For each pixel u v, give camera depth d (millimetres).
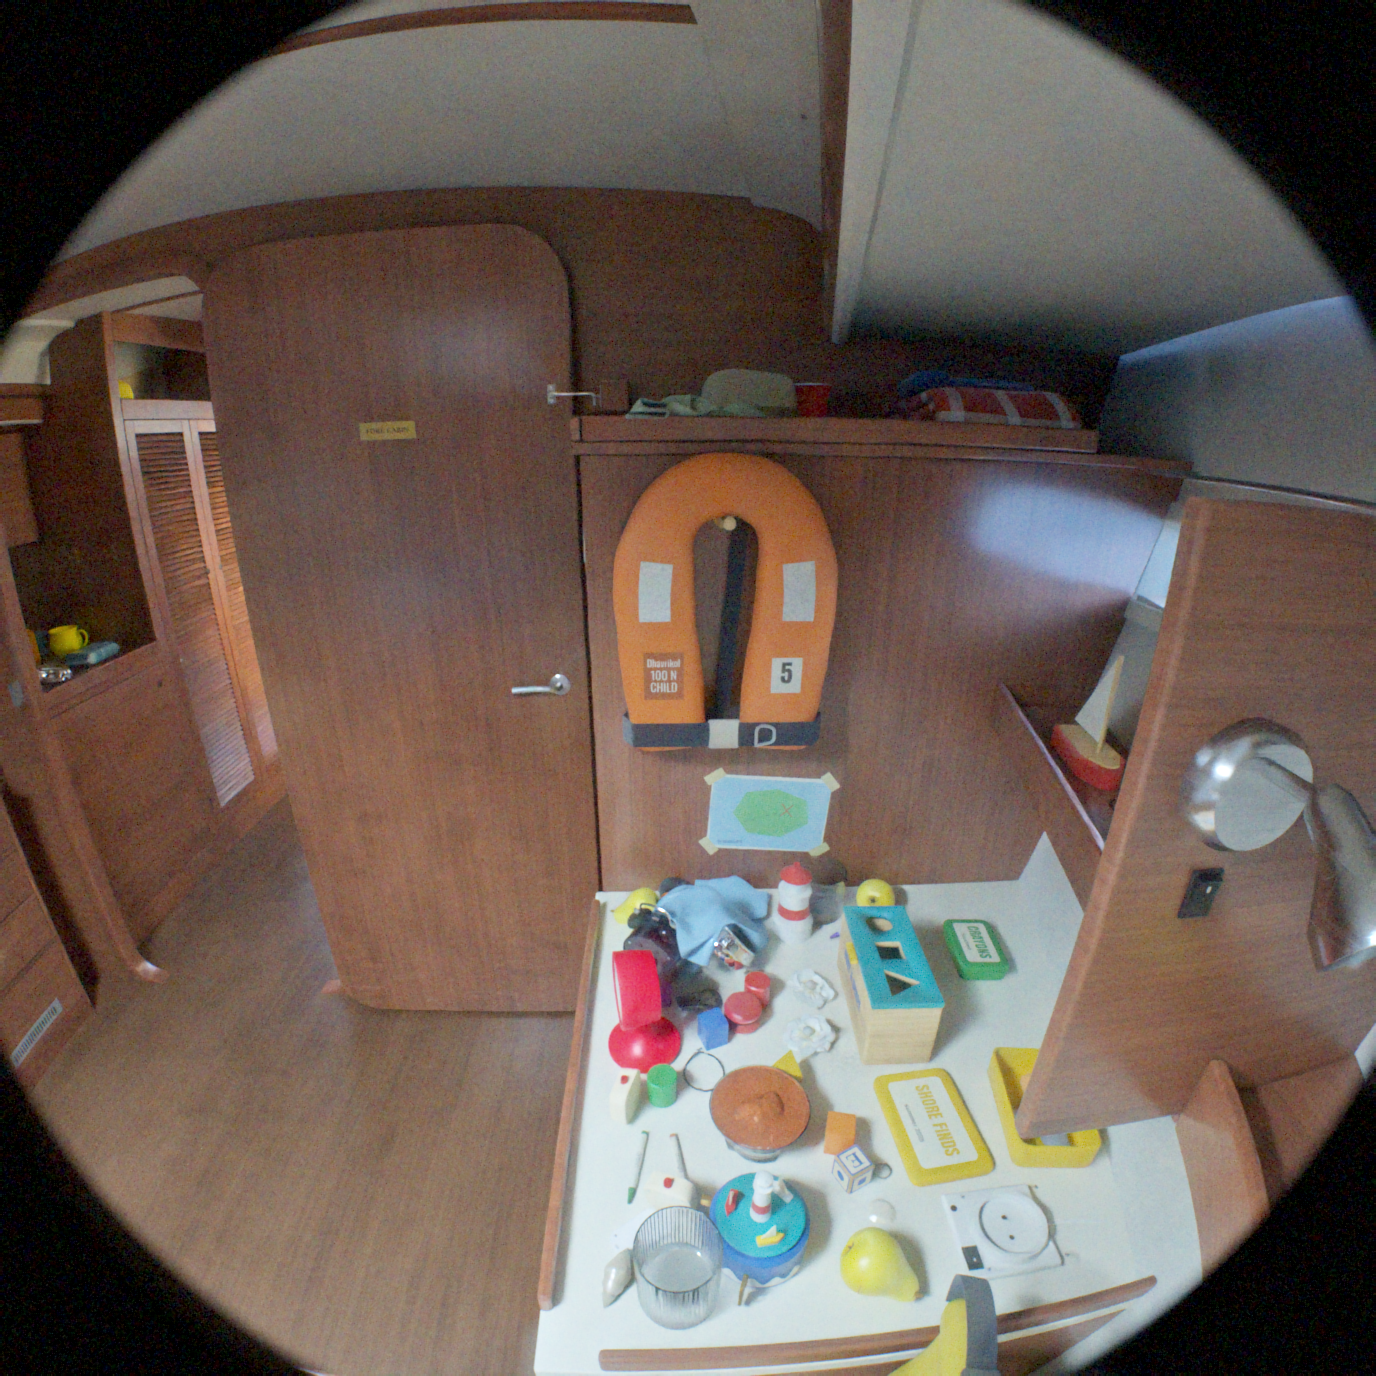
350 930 1744
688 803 1168
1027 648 1087
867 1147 758
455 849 1661
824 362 1363
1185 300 841
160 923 2146
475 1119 1546
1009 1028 921
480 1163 1438
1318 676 301
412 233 1176
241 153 911
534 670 1500
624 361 1349
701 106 849
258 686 2845
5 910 1457
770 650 986
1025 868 1246
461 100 827
